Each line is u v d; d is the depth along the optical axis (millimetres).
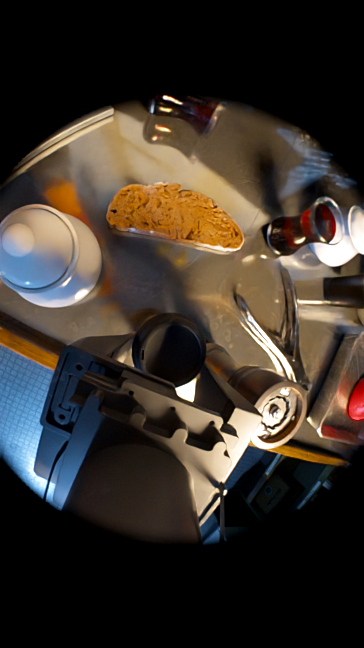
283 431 146
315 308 335
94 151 215
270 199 289
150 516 51
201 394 155
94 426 79
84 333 236
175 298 263
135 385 84
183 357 162
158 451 81
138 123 224
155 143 234
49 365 204
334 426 393
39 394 1024
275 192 290
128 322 249
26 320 216
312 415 346
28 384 1003
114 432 80
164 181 243
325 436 329
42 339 223
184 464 84
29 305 215
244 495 1429
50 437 102
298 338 307
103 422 79
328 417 381
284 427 146
